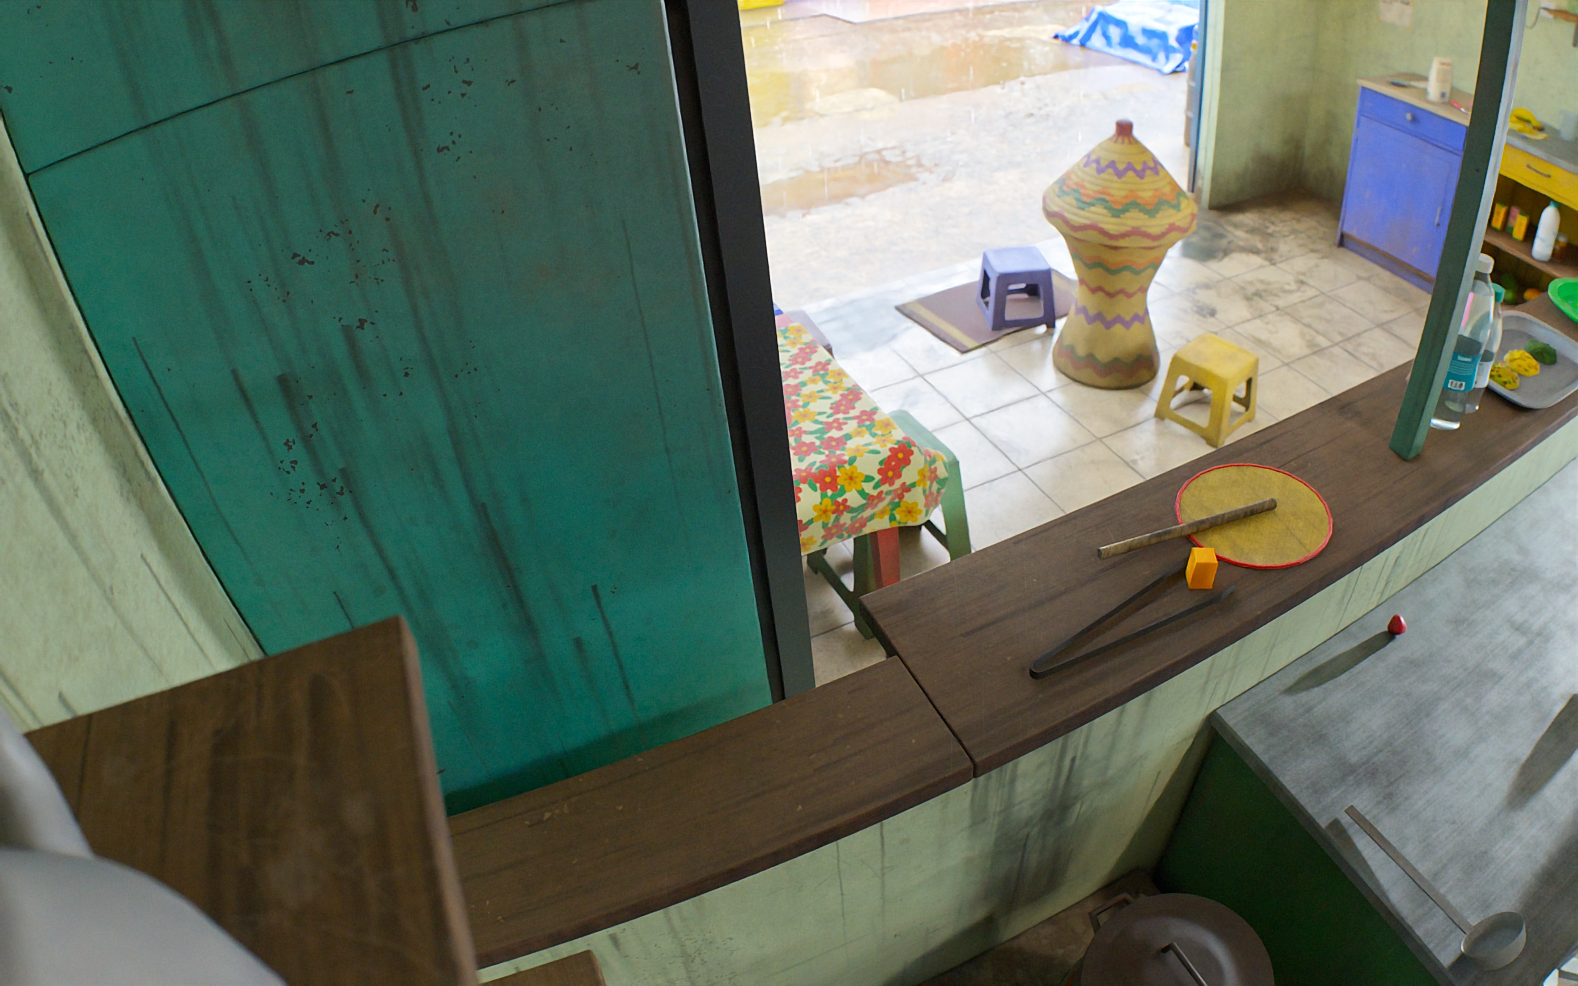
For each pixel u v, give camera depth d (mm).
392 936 277
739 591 1113
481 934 776
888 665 1000
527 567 976
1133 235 2849
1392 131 3506
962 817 1042
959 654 1000
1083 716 919
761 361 953
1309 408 1276
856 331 3805
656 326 886
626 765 928
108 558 607
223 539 818
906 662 1001
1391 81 3507
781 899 989
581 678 1092
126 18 560
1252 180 4543
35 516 509
